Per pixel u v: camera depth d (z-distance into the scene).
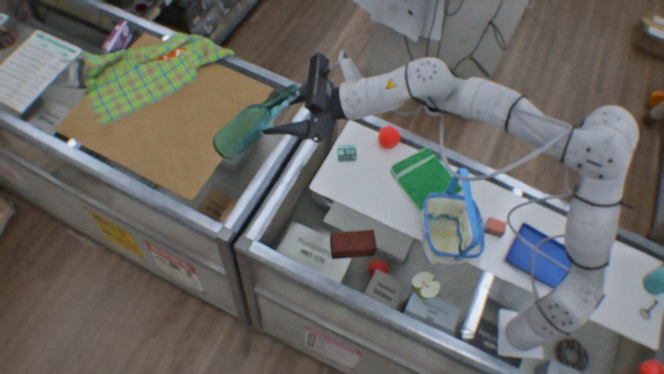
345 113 0.984
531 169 2.712
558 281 1.406
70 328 2.115
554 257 1.442
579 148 0.776
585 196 0.887
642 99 3.048
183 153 1.522
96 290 2.208
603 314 1.371
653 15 3.239
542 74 3.070
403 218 1.473
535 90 2.998
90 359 2.061
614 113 0.782
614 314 1.373
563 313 1.037
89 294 2.196
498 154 2.743
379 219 1.465
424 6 2.288
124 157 1.499
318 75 0.955
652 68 3.198
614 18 3.412
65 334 2.101
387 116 2.808
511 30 2.260
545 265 1.427
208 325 2.178
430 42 2.532
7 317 2.110
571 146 0.784
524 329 1.204
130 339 2.118
